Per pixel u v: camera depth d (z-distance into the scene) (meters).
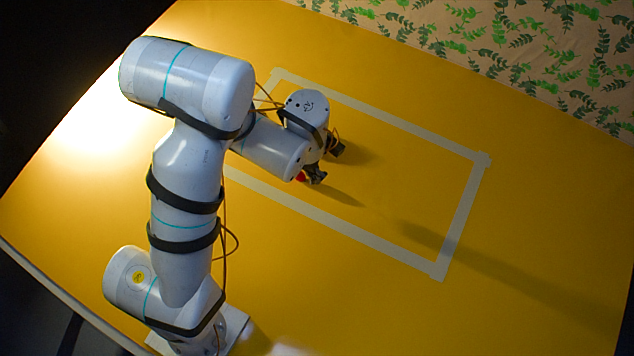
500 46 1.442
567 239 1.269
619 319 1.139
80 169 1.370
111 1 2.962
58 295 1.167
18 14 2.958
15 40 2.805
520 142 1.439
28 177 1.353
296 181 1.358
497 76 1.550
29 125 2.419
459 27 1.467
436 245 1.263
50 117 2.446
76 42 2.758
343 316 1.164
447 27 1.493
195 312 0.732
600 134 1.466
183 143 0.612
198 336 0.762
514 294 1.190
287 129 0.990
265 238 1.269
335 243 1.264
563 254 1.246
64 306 1.905
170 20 1.709
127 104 1.499
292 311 1.169
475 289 1.199
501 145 1.431
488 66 1.536
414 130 1.453
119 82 0.606
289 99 0.977
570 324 1.141
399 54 1.619
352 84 1.544
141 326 1.135
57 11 2.941
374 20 1.626
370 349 1.121
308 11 1.729
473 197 1.337
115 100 1.509
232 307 1.157
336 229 1.284
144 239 1.259
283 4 1.749
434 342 1.129
